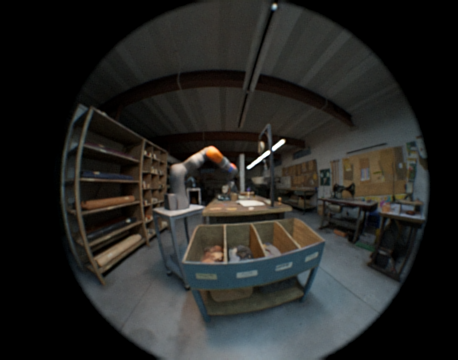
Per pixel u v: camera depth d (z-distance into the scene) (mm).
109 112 863
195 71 1052
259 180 1168
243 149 5448
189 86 1136
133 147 1277
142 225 1289
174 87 1071
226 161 1228
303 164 4103
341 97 1216
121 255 708
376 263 470
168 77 1010
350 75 640
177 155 5342
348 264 756
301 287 608
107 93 597
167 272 826
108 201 691
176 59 735
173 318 363
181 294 640
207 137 3377
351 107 1342
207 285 417
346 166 2145
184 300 579
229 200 1507
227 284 433
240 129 3320
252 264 450
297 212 3672
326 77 929
